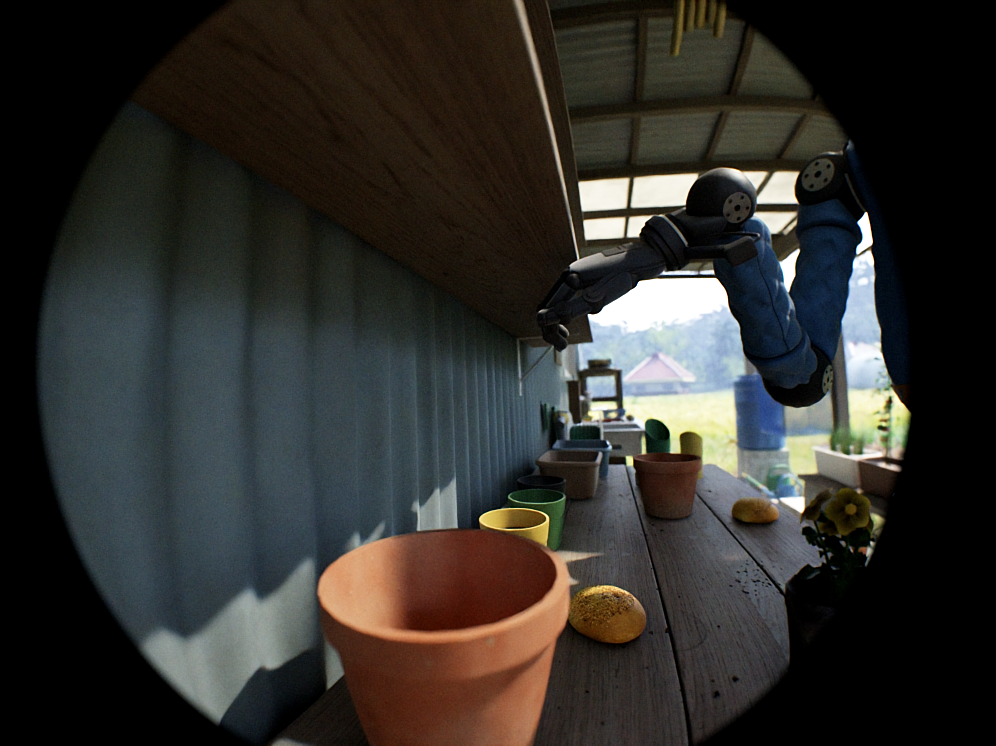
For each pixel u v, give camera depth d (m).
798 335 0.422
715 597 0.384
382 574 0.270
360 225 0.344
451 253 0.421
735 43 1.321
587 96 1.797
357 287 0.409
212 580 0.221
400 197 0.299
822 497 0.248
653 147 2.160
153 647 0.167
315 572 0.305
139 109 0.183
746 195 0.347
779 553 0.466
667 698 0.247
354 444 0.363
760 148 2.011
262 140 0.216
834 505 0.233
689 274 4.311
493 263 0.458
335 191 0.283
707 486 0.863
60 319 0.154
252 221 0.268
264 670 0.244
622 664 0.296
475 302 0.642
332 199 0.295
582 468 0.819
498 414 0.892
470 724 0.164
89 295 0.169
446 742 0.163
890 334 0.410
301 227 0.311
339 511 0.344
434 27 0.151
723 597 0.382
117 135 0.176
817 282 0.485
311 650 0.283
